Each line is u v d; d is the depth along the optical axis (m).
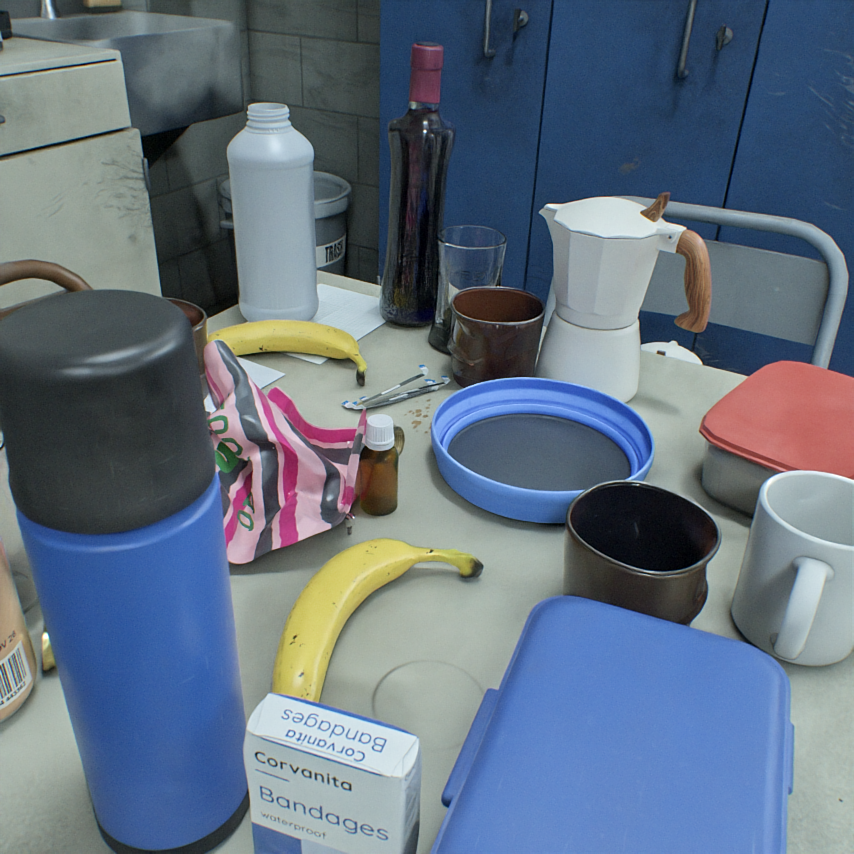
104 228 1.622
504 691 0.408
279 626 0.540
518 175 1.904
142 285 1.748
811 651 0.514
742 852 0.337
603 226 0.714
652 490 0.550
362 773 0.330
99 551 0.303
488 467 0.693
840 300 1.146
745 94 1.606
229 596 0.365
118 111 1.583
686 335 1.871
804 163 1.607
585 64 1.728
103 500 0.294
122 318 0.299
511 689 0.407
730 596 0.577
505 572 0.591
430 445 0.730
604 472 0.693
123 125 1.602
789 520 0.554
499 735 0.383
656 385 0.837
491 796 0.356
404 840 0.347
